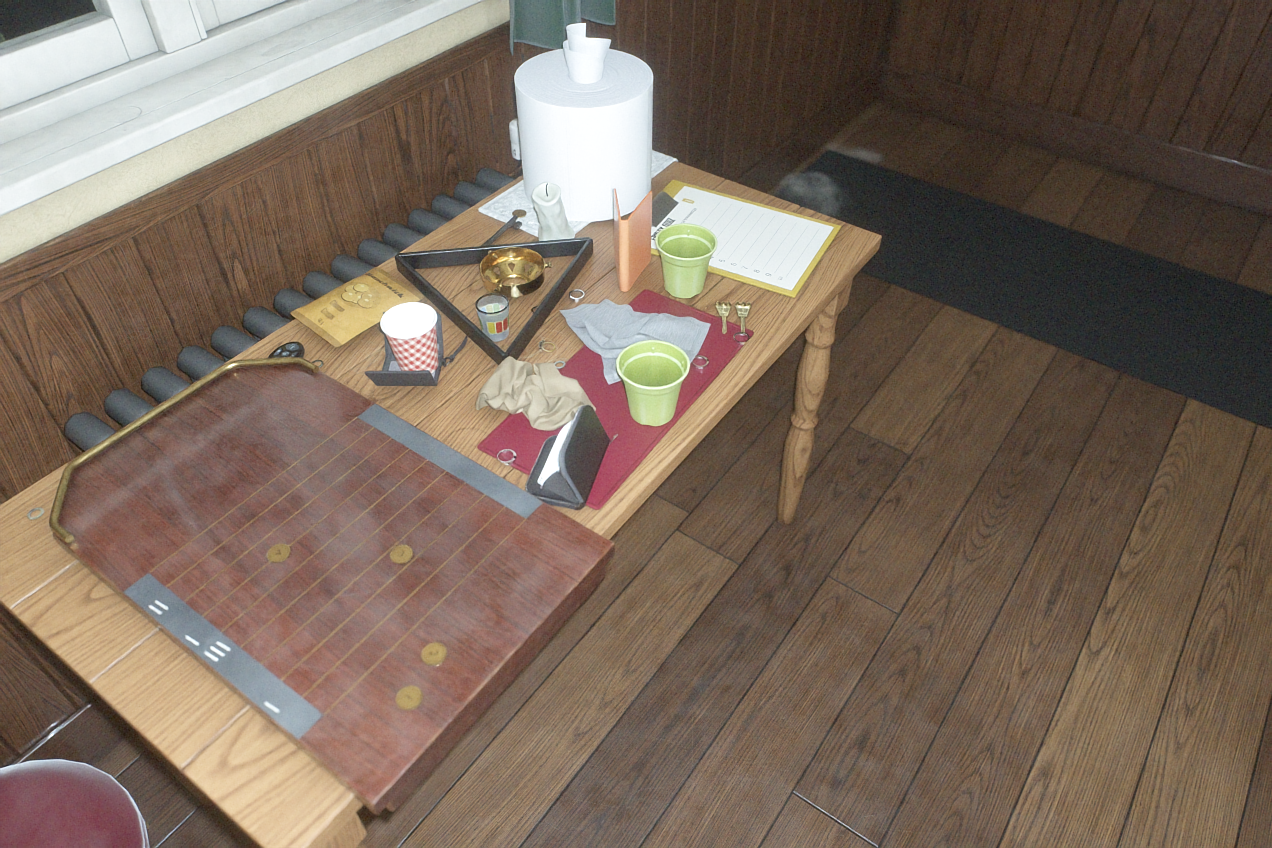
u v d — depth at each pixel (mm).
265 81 1308
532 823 1572
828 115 3180
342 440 1156
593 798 1603
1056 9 2976
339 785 869
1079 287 2668
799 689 1755
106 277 1280
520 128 1508
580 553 1035
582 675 1772
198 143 1307
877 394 2343
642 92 1445
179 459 1131
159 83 1287
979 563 1970
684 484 2121
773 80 2737
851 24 3038
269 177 1430
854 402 2321
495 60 1732
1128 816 1590
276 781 872
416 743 874
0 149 1152
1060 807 1600
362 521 1064
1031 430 2256
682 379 1149
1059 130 3181
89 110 1228
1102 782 1632
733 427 2254
